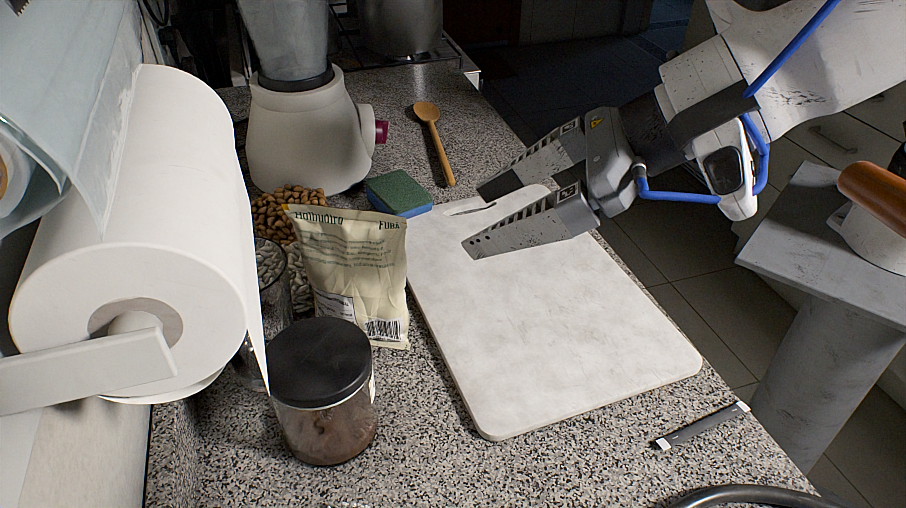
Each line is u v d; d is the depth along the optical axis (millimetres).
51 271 255
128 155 315
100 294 270
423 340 661
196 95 405
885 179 262
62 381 264
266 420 580
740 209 404
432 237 788
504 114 3032
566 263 747
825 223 864
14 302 259
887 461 1513
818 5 372
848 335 861
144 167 309
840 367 896
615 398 591
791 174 1746
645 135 436
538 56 3645
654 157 442
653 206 2395
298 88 794
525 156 549
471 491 523
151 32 844
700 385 613
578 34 3860
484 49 3721
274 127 810
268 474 535
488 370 614
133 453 448
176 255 269
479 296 700
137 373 275
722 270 2089
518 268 739
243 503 514
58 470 327
